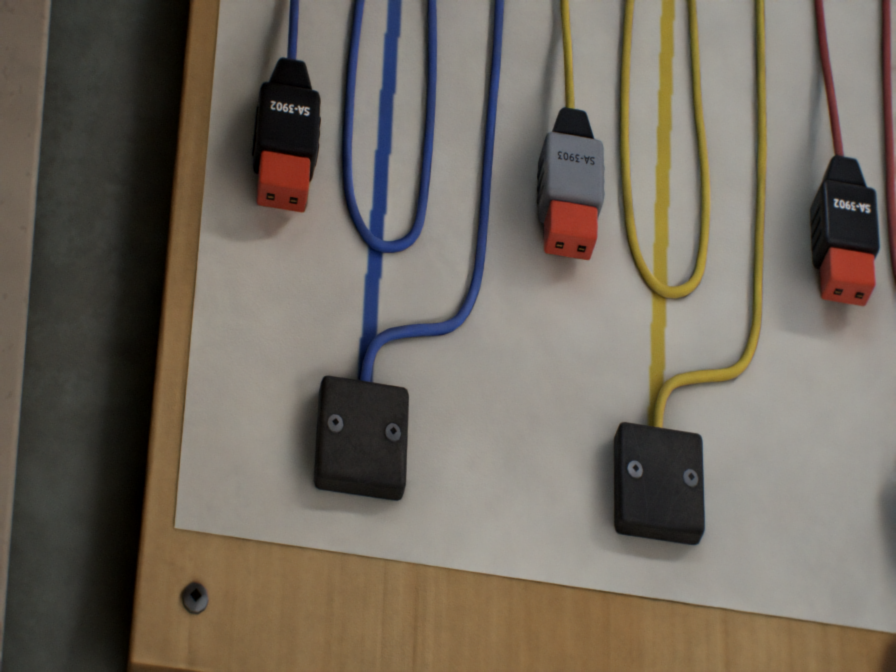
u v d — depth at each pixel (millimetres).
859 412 702
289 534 647
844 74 759
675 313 705
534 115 727
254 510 648
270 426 660
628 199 717
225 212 689
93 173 708
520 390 682
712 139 737
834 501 687
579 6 750
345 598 642
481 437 672
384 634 640
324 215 695
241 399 662
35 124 700
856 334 715
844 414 701
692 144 734
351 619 640
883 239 733
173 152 717
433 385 677
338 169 703
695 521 664
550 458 674
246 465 653
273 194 682
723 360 701
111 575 651
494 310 692
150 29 735
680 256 714
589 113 732
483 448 671
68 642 640
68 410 671
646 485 666
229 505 647
